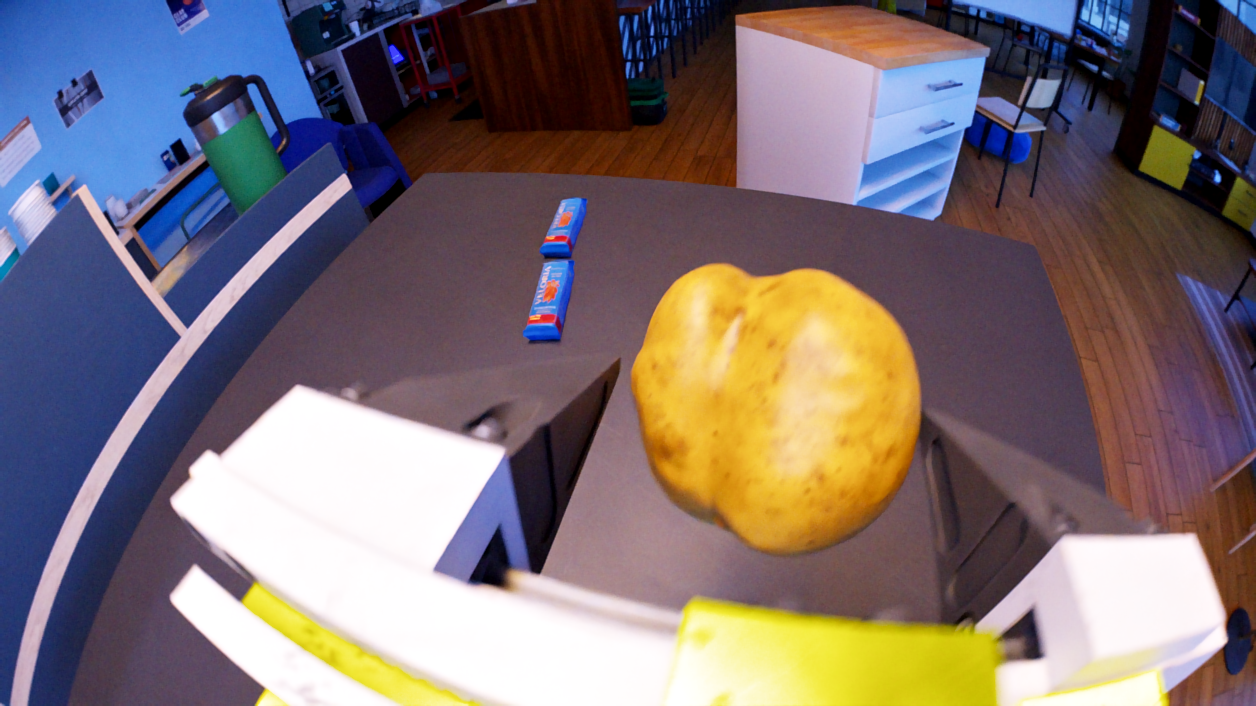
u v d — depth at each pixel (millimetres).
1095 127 2809
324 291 633
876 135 1221
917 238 543
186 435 635
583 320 516
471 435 68
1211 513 739
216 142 658
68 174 1134
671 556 340
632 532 357
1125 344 1327
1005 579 56
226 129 656
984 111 1857
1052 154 2410
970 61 1212
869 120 1191
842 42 1124
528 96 2913
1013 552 57
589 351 486
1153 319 1367
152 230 1731
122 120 1357
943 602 73
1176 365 1181
